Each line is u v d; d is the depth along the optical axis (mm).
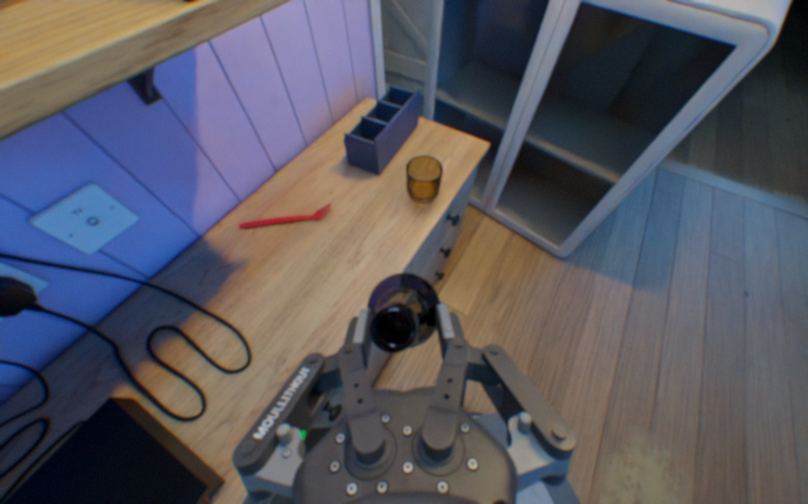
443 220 737
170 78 436
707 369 1037
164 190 499
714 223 1382
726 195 1478
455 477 101
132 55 210
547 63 796
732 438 929
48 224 386
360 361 152
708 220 1392
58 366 460
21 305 378
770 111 1863
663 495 852
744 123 1795
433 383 1002
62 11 220
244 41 502
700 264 1264
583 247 1303
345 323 502
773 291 1201
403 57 1739
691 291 1196
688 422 951
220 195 596
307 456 110
